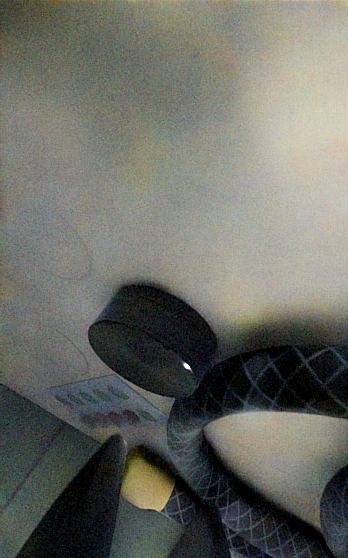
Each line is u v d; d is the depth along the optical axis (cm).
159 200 8.2
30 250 11.4
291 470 14.5
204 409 10.0
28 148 8.7
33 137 8.4
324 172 6.4
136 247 9.5
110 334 9.7
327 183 6.5
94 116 7.4
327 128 6.0
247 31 5.5
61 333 14.3
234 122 6.5
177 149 7.2
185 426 11.1
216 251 8.5
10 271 12.6
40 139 8.3
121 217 9.0
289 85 5.8
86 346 14.2
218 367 10.2
